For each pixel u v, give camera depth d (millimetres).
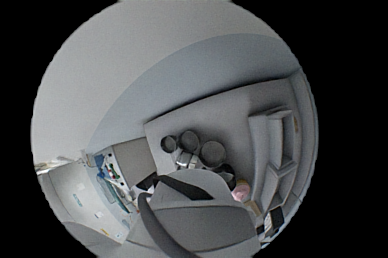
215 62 87
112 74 63
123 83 86
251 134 172
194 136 253
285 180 76
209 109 222
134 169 1003
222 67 100
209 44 54
